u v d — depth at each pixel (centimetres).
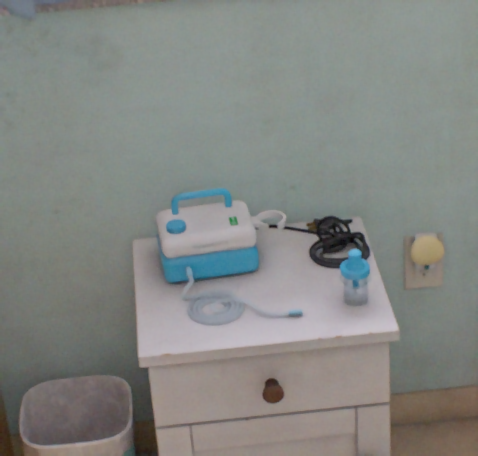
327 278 223.6
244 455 222.7
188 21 220.3
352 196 240.5
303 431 220.4
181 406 215.3
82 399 248.6
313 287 221.5
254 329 212.3
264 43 223.6
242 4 219.6
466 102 232.8
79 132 228.9
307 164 236.2
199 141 231.9
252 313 216.2
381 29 224.2
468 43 227.0
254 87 227.6
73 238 239.6
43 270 242.5
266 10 220.6
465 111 233.7
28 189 233.7
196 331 212.8
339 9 221.7
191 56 223.6
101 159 232.0
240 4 219.6
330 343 209.9
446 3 222.9
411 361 261.0
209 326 213.8
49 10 214.8
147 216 238.7
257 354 209.7
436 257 243.7
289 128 232.2
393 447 263.4
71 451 230.8
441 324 257.1
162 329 213.9
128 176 234.2
